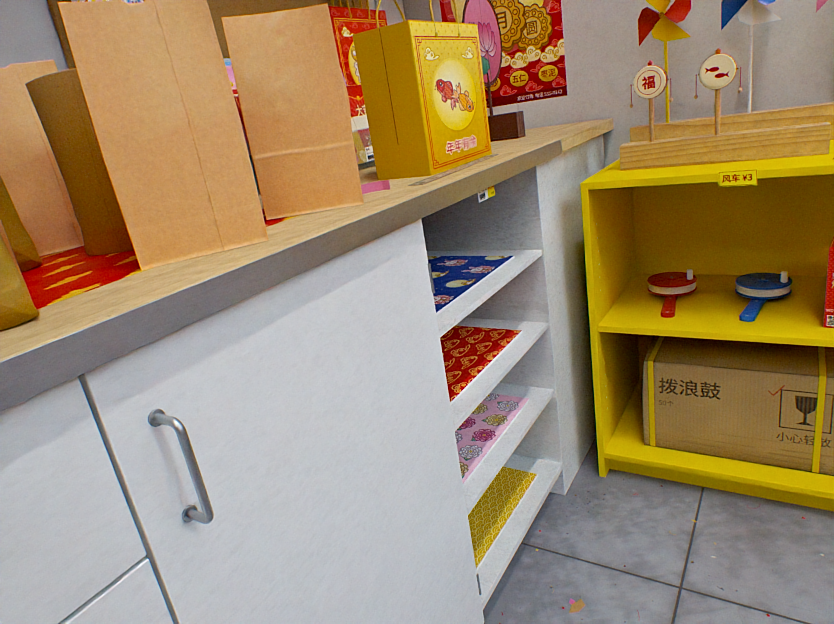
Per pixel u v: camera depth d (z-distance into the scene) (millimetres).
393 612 790
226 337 533
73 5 506
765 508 1310
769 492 1329
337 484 677
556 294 1334
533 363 1366
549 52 1593
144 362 466
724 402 1329
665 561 1214
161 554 487
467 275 1136
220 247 604
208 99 565
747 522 1279
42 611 410
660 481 1451
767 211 1453
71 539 424
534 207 1226
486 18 1398
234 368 543
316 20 698
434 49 946
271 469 588
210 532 528
